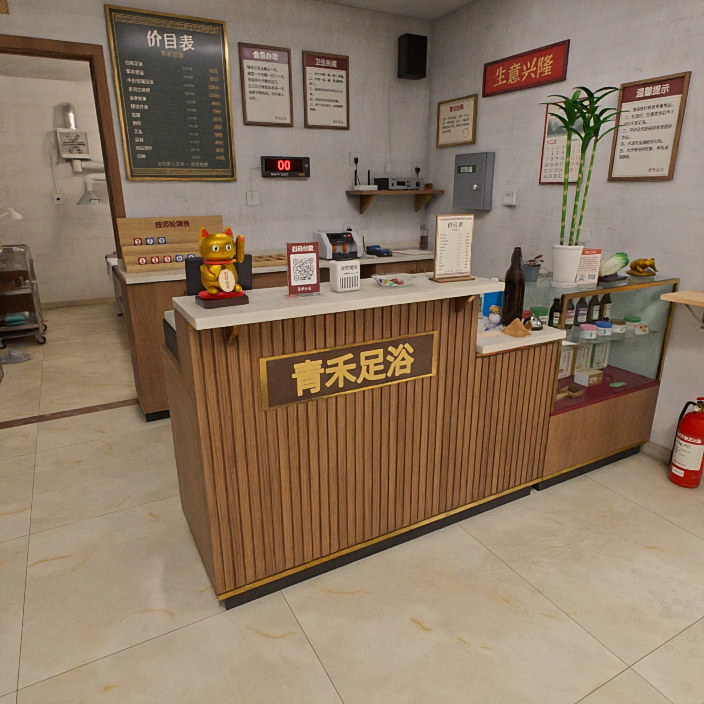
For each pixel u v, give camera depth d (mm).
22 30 2646
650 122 2471
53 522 2223
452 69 3603
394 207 3977
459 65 3537
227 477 1583
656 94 2427
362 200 3786
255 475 1629
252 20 3148
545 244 3135
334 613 1740
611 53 2596
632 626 1682
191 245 3244
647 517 2235
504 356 2028
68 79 5606
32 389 3705
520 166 3211
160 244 3166
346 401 1721
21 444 2906
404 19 3609
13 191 5717
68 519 2243
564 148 2905
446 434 1990
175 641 1635
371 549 2005
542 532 2142
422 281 1812
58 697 1457
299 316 1443
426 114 3893
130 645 1622
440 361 1874
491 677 1510
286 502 1714
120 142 2988
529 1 2970
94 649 1609
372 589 1843
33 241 5932
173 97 3046
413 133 3883
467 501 2156
